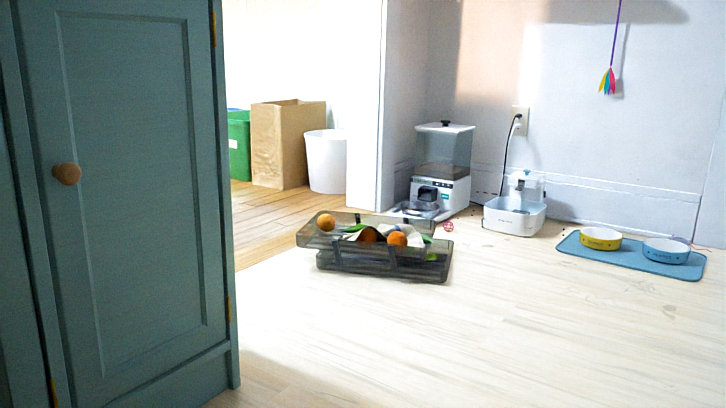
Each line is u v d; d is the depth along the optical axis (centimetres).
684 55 176.9
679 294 147.9
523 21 201.7
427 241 158.7
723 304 142.7
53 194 68.3
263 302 137.4
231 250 95.6
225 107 88.6
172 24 78.5
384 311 134.4
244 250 170.2
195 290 91.2
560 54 197.3
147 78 76.8
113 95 73.0
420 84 223.7
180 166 84.2
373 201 210.9
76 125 69.6
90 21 68.7
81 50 68.5
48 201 67.9
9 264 65.4
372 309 135.2
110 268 77.3
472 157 225.0
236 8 275.9
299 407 98.4
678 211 186.6
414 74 218.1
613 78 187.4
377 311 134.3
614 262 166.4
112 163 74.7
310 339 120.9
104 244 75.9
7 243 64.8
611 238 184.5
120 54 72.8
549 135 206.0
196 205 87.8
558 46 197.1
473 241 183.9
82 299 74.0
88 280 74.3
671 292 149.0
